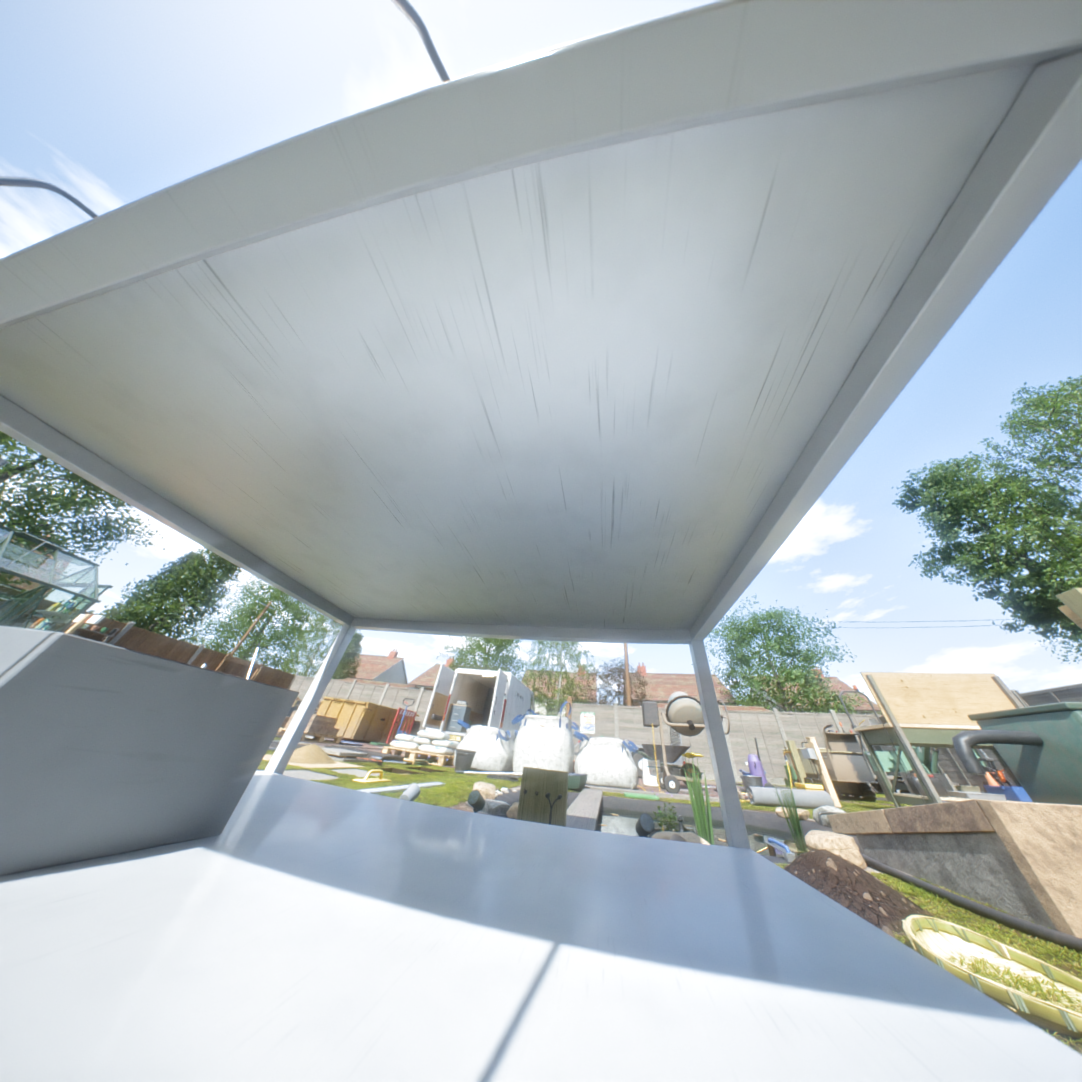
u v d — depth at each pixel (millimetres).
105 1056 116
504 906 287
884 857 1271
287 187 200
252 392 376
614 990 192
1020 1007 447
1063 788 991
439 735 4675
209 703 350
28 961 150
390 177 193
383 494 522
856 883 836
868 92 163
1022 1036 169
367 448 440
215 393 381
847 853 1221
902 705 3003
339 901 257
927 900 903
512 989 185
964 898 862
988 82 159
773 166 195
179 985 153
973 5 127
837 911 326
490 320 293
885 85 154
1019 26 129
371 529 614
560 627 969
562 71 155
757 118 180
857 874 861
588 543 585
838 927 291
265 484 527
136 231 223
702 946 249
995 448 6443
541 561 653
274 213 211
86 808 252
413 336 310
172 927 193
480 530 583
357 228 241
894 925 728
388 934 223
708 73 151
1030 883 791
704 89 155
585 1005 178
